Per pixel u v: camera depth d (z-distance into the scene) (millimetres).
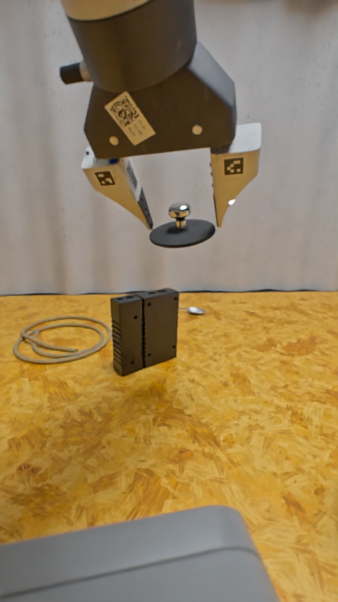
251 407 341
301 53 636
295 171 722
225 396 360
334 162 723
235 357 454
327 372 417
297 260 794
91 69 150
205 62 159
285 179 732
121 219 711
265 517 221
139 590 62
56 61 582
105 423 312
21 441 287
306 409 340
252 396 361
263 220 755
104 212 694
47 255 726
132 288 790
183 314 629
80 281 746
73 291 745
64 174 652
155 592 62
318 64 641
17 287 738
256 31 604
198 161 689
